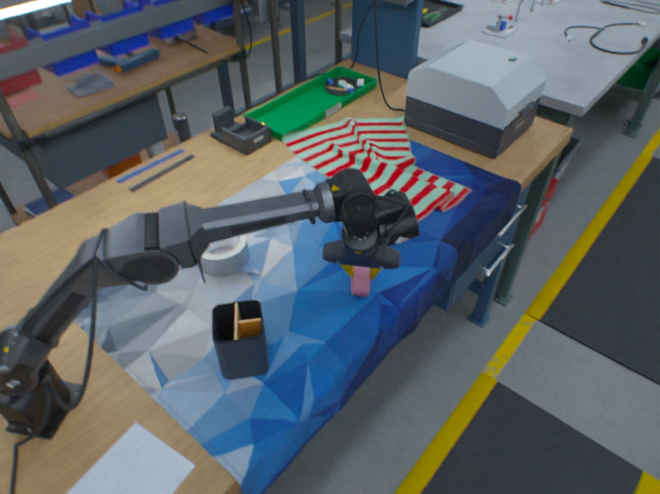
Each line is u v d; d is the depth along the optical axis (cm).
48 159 160.3
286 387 83.2
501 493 151.4
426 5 203.9
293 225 113.1
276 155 134.1
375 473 156.8
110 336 90.9
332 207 65.7
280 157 133.4
